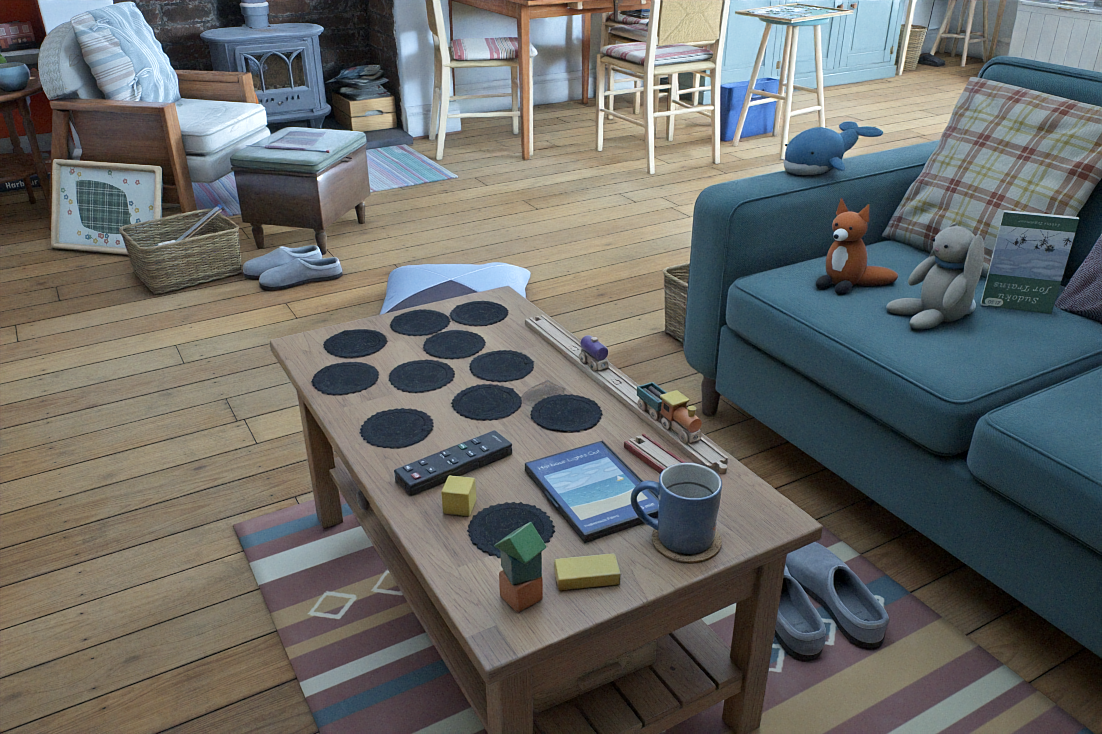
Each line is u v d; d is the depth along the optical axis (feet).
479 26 16.196
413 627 5.483
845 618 5.358
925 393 5.249
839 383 5.810
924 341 5.668
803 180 6.832
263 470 6.924
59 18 12.060
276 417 7.586
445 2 14.561
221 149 10.949
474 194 12.681
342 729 4.838
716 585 4.131
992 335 5.762
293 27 14.172
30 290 9.845
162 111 10.196
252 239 11.172
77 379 8.148
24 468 6.949
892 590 5.758
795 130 15.695
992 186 6.434
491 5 13.769
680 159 14.165
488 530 4.094
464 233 11.347
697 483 4.020
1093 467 4.526
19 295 9.731
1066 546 4.759
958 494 5.297
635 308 9.435
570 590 3.762
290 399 7.840
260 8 13.979
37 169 11.350
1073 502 4.566
